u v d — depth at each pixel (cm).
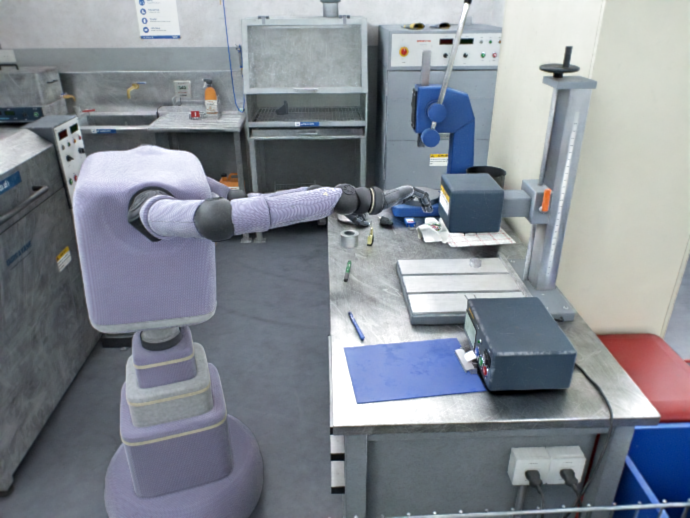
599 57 154.7
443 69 356.8
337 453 140.8
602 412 125.8
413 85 360.3
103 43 412.4
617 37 152.5
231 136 446.6
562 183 155.6
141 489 183.9
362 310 166.6
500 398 130.3
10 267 207.9
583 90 144.4
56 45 411.8
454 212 154.0
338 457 141.3
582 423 124.7
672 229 179.4
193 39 413.4
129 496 186.3
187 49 416.4
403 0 406.8
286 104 405.6
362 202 123.2
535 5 197.2
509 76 226.2
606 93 159.2
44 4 399.4
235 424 217.1
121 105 429.6
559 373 129.4
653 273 186.5
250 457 203.0
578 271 185.1
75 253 261.9
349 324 159.6
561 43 176.3
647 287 188.9
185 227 116.8
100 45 412.9
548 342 130.2
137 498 185.5
